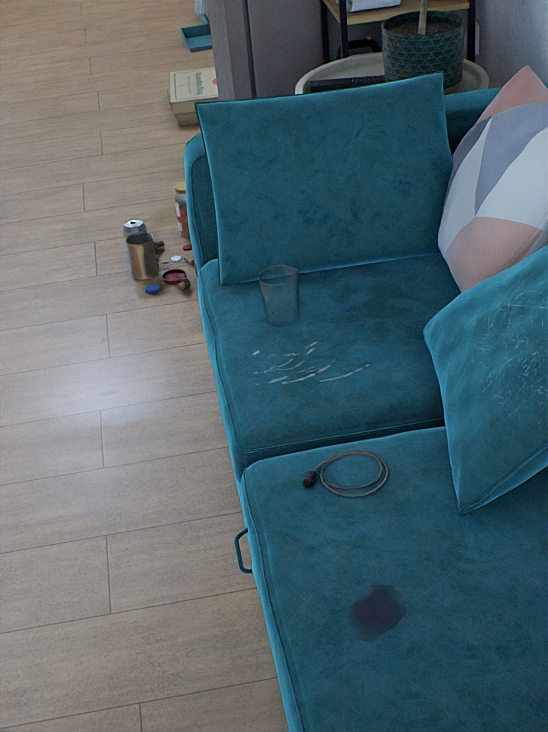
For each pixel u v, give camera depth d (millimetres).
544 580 1506
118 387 2737
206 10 5124
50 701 1947
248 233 2199
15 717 1924
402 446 1773
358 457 1759
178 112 4099
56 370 2825
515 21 2807
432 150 2207
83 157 3960
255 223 2193
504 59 2935
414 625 1463
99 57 4880
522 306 1707
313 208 2182
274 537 1634
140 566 2208
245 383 1961
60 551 2265
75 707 1931
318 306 2147
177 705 1915
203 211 2360
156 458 2490
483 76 2791
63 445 2561
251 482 1753
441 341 1869
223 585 2145
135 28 5188
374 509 1660
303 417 1865
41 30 5299
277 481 1727
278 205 2182
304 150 2170
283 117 2179
